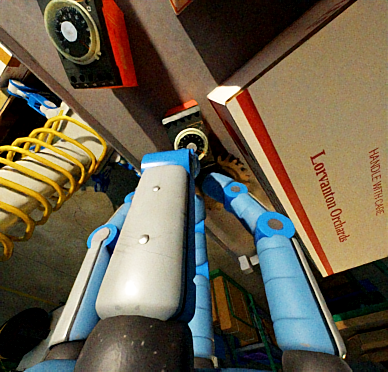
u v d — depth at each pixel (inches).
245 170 11.38
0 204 16.02
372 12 4.33
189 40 8.21
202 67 8.85
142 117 10.14
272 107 5.58
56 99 35.35
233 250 18.17
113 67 5.93
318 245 10.08
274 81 5.15
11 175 20.09
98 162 32.31
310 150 6.51
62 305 84.59
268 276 2.56
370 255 10.87
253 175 12.81
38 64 8.47
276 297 2.29
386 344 49.74
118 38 6.65
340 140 6.31
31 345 68.89
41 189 21.72
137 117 10.13
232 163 11.04
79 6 4.79
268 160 6.70
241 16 7.80
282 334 2.03
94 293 2.66
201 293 3.89
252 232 3.42
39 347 70.96
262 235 3.07
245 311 80.10
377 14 4.36
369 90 5.37
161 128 10.55
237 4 7.58
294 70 5.00
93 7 4.95
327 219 8.79
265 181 8.53
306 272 2.40
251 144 6.30
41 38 7.97
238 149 11.55
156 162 2.15
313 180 7.33
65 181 26.40
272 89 5.27
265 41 8.35
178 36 8.12
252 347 79.90
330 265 11.44
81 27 5.14
